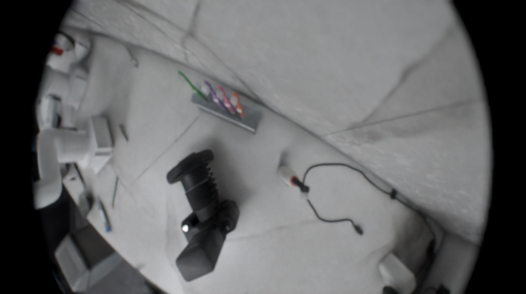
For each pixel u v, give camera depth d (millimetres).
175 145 449
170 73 442
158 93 443
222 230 351
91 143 368
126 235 454
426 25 57
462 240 350
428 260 480
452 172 151
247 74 305
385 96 148
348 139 335
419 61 83
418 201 405
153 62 440
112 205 444
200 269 235
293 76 227
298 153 455
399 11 65
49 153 194
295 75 222
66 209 1210
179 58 402
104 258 1006
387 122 186
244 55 239
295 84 247
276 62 215
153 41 345
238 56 251
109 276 1421
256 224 459
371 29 93
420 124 140
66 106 432
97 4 189
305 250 464
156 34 293
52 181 192
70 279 590
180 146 449
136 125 445
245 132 451
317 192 459
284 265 464
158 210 453
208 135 450
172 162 450
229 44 226
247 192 456
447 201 238
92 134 367
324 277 468
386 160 304
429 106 109
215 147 451
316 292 470
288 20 133
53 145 215
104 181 447
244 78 333
